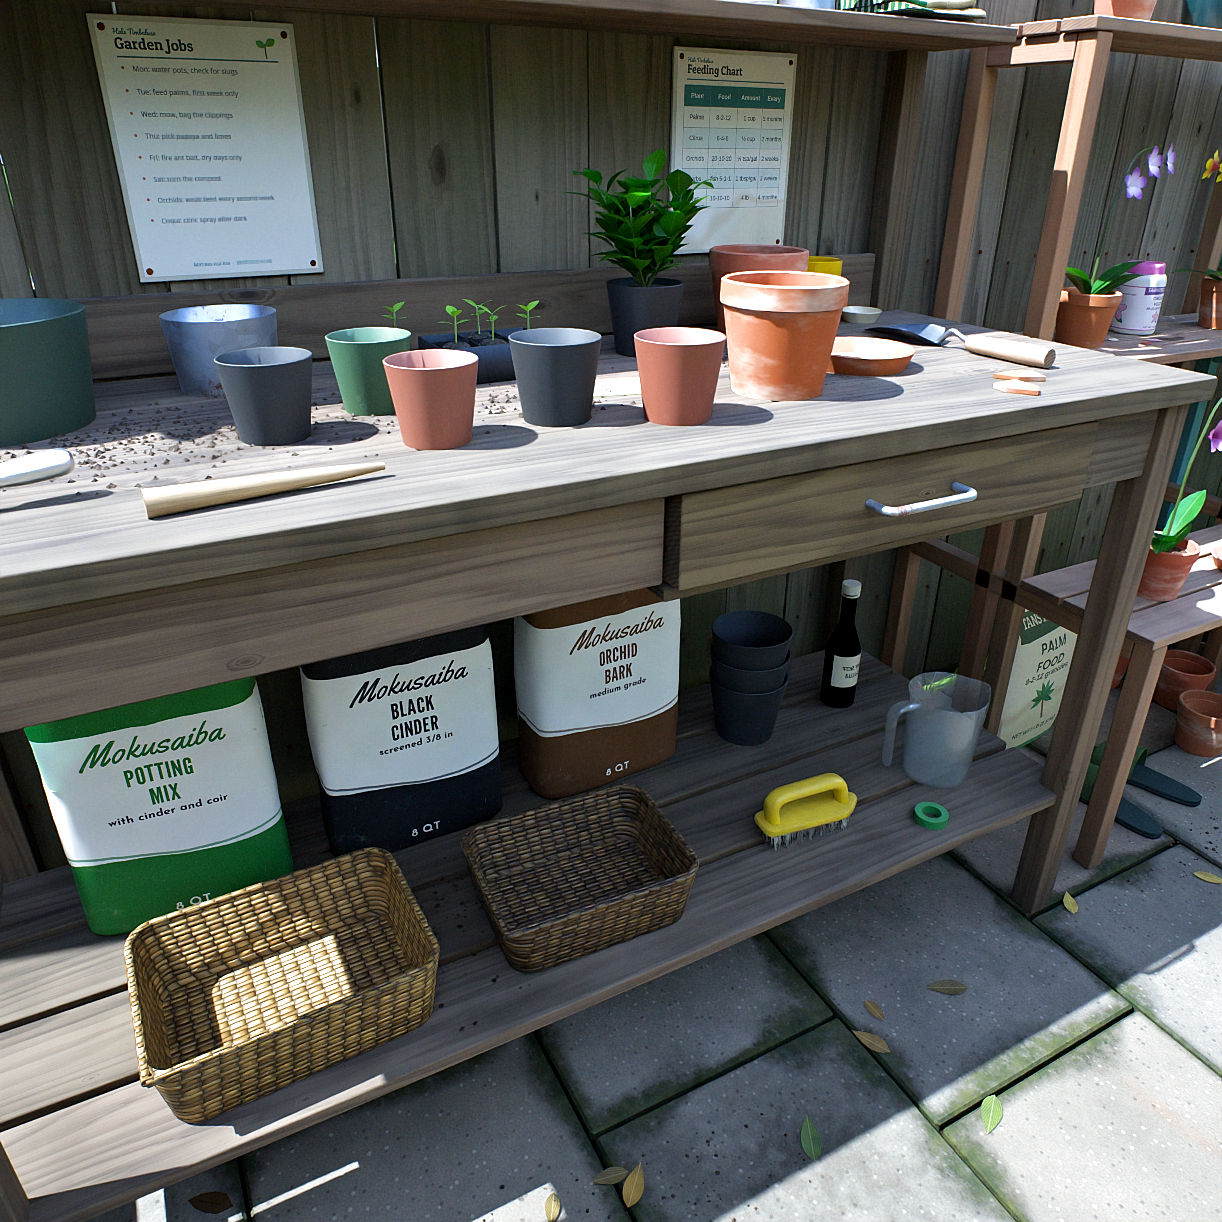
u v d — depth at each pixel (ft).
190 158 3.458
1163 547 4.665
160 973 3.454
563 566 2.688
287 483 2.340
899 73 4.580
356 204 3.816
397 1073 3.220
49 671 2.129
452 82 3.806
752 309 3.111
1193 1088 4.042
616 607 4.254
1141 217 6.077
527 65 3.910
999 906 5.027
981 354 4.041
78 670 2.159
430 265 4.058
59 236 3.383
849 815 4.352
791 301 3.060
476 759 4.227
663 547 2.844
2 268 3.337
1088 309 5.105
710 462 2.668
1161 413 3.764
